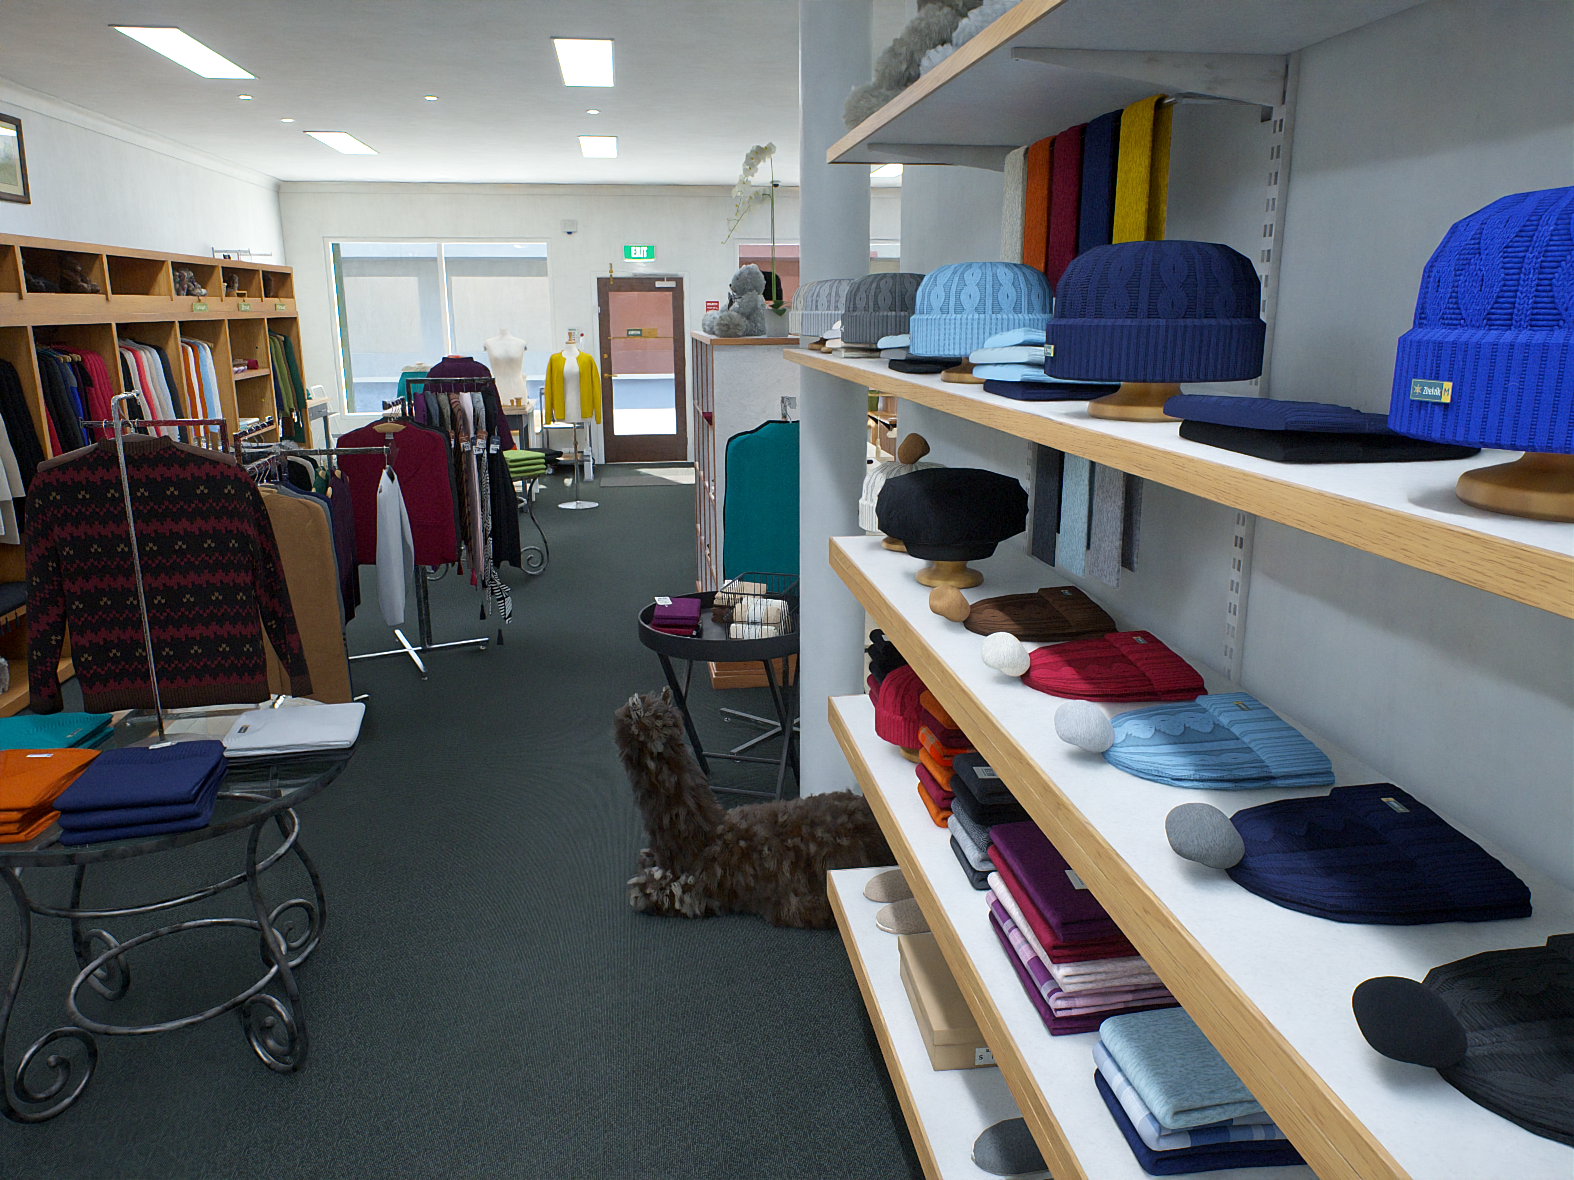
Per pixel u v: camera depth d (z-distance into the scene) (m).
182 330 7.710
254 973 3.058
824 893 3.238
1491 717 1.127
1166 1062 1.219
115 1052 2.736
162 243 8.740
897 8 4.965
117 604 2.651
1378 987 0.764
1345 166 1.321
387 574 4.533
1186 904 0.999
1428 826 1.054
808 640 3.551
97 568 2.626
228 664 2.715
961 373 1.766
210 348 7.762
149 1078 2.643
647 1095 2.580
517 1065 2.683
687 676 4.108
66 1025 2.840
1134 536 1.642
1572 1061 0.750
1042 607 1.860
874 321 2.287
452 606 6.789
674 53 5.834
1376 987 0.765
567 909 3.376
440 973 3.055
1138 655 1.576
